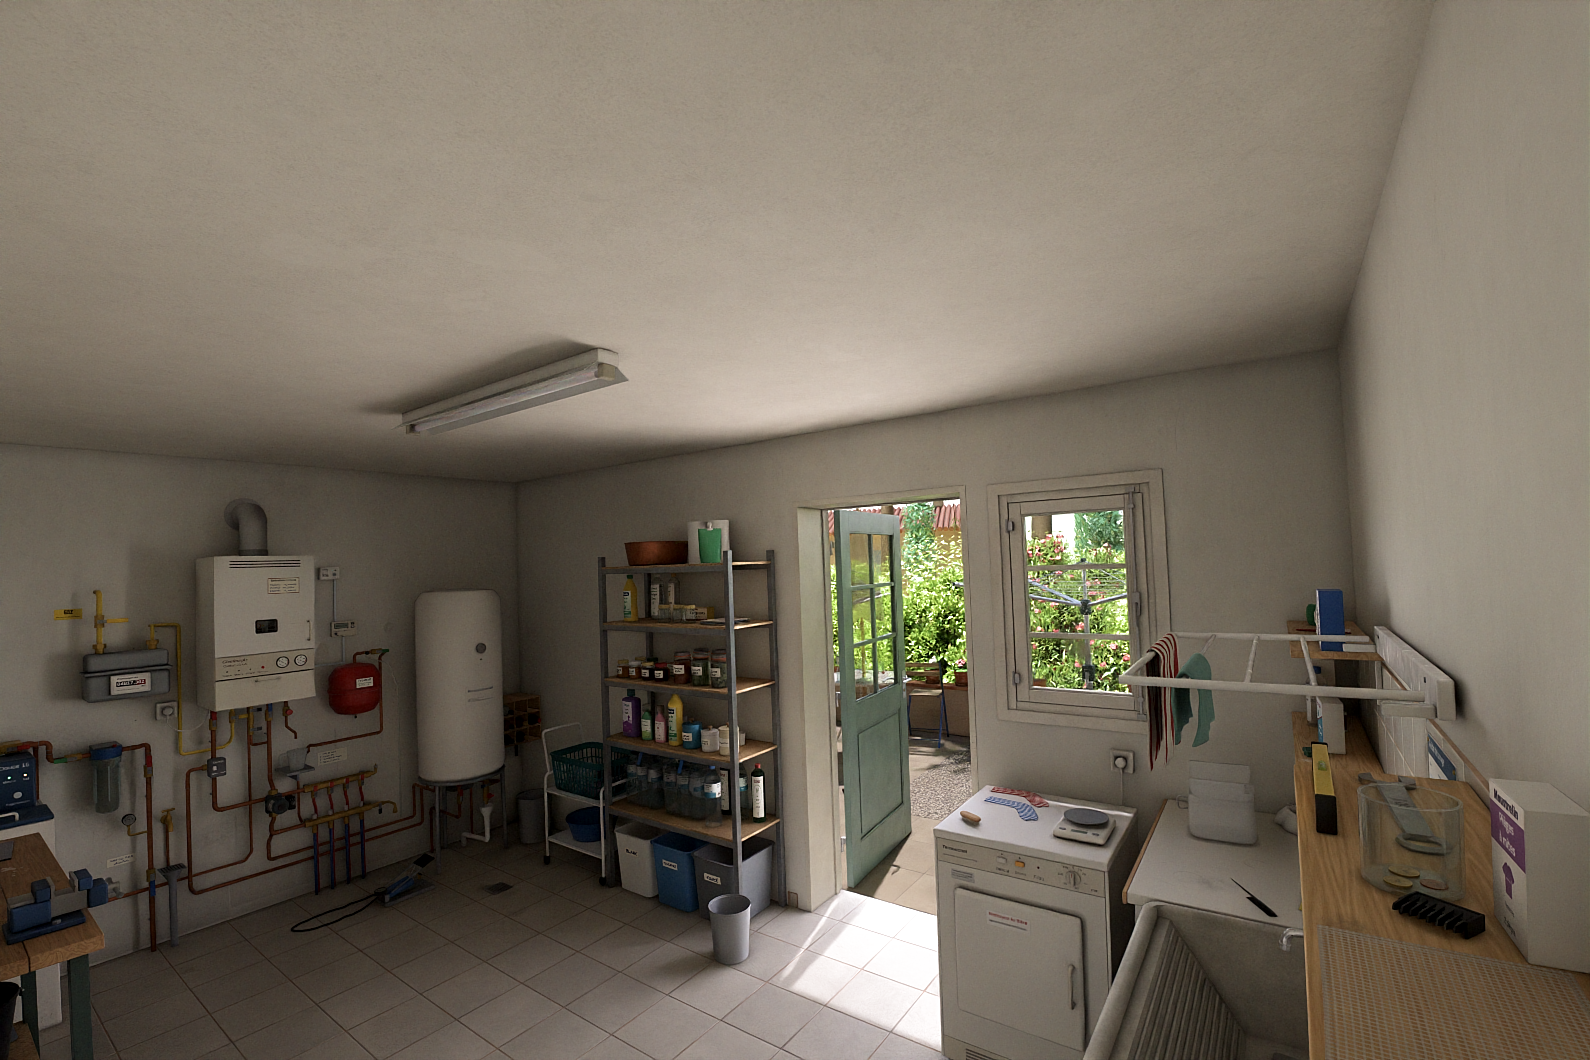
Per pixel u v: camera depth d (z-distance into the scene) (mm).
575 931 3429
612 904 3701
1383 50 897
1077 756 2798
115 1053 2538
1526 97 574
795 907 3604
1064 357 2348
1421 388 1086
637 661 3894
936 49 890
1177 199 1295
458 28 820
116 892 1909
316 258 1404
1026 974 2238
